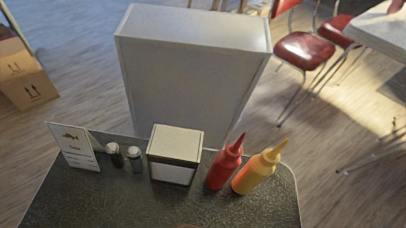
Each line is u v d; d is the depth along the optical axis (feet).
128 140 1.850
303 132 5.175
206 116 3.805
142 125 4.394
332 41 4.716
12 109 5.346
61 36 7.088
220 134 4.228
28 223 1.464
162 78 3.187
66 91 5.728
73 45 6.837
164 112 3.898
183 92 3.373
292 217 1.528
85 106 5.457
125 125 5.160
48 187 1.605
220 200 1.583
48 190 1.593
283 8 3.952
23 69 4.546
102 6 8.222
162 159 1.220
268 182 1.669
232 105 3.453
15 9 7.948
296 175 4.551
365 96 5.898
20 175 4.401
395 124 5.380
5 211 4.006
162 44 2.642
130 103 3.759
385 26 2.974
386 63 6.721
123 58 2.956
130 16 2.875
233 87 3.120
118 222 1.481
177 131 1.277
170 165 1.310
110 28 7.415
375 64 6.680
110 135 1.873
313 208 4.176
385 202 4.276
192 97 3.439
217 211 1.539
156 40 2.608
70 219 1.485
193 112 3.766
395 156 4.868
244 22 2.862
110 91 5.767
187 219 1.503
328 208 4.183
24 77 4.679
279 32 7.534
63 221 1.476
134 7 3.008
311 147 4.945
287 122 5.331
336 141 5.054
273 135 5.105
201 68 2.916
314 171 4.612
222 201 1.579
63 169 1.687
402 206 4.240
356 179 4.534
